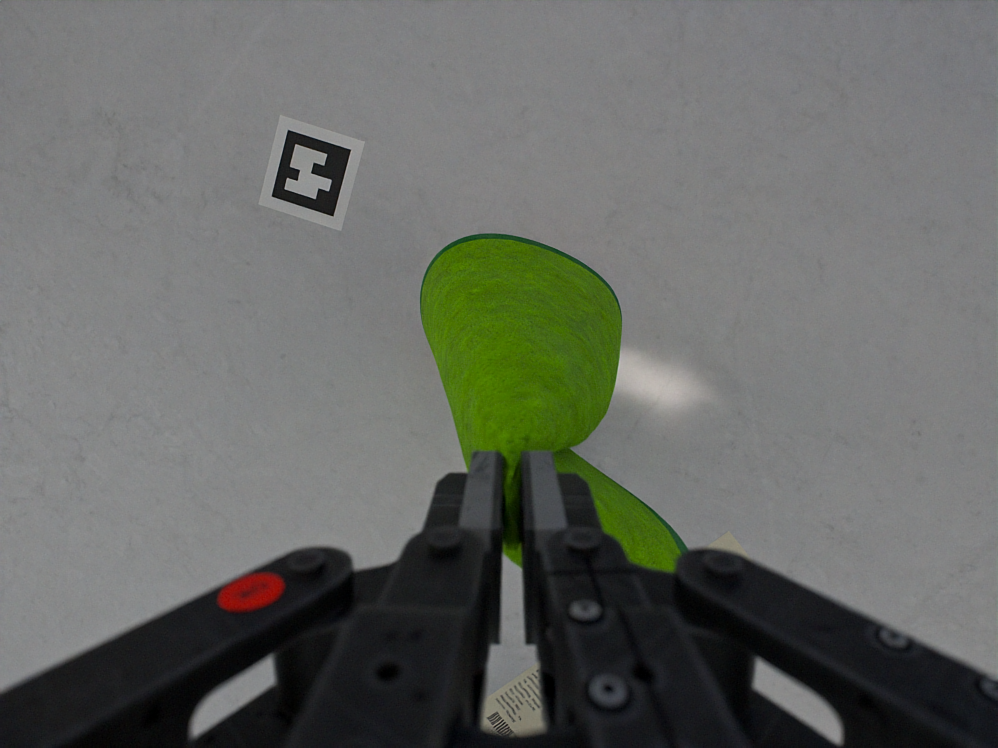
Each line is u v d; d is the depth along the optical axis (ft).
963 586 1.127
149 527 1.267
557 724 0.213
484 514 0.304
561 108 1.075
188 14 1.113
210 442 1.227
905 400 1.090
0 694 0.180
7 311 1.229
